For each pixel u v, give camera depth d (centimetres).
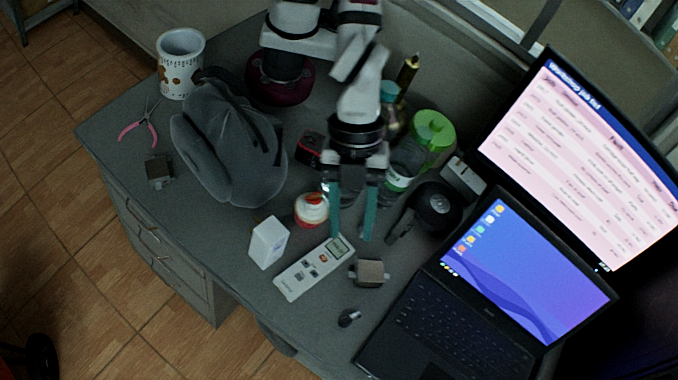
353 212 82.6
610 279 69.3
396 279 76.8
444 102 104.4
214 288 87.2
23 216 127.6
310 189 82.9
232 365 125.4
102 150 74.3
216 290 90.1
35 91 159.7
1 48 167.1
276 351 132.4
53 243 127.1
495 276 69.6
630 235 61.8
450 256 72.9
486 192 93.9
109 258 132.3
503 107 66.6
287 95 89.8
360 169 46.7
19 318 106.8
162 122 82.1
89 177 146.6
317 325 67.9
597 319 70.2
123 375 111.4
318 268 71.7
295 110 93.5
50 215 132.3
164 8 149.7
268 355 130.8
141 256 127.8
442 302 74.4
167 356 120.3
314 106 95.8
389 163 74.9
